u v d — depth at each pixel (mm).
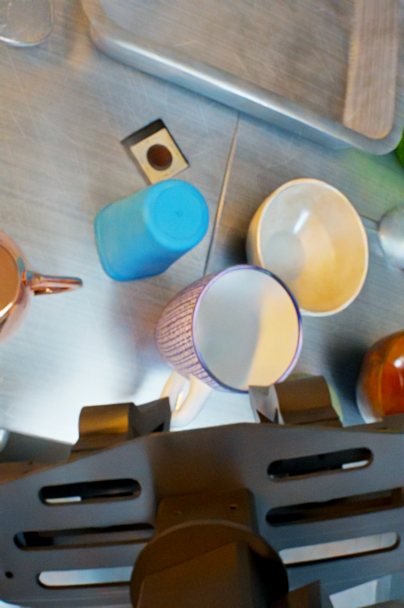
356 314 571
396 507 168
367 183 593
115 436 203
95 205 470
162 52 434
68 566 173
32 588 175
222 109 528
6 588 175
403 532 169
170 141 500
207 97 522
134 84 493
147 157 492
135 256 418
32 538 182
